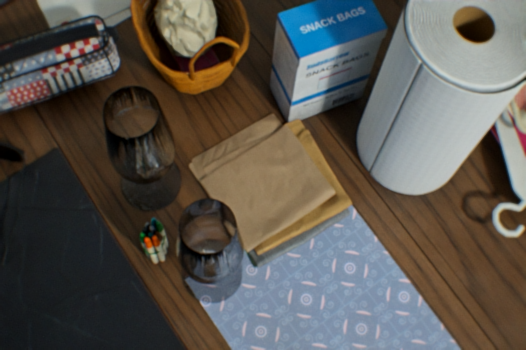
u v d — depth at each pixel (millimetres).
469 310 837
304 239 843
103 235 847
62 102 914
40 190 864
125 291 823
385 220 875
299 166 876
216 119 915
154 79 933
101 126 904
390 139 791
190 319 818
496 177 904
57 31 862
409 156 792
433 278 850
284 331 817
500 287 850
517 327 832
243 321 819
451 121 693
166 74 854
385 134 795
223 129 910
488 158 914
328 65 809
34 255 833
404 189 876
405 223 875
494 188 898
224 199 860
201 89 913
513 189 857
